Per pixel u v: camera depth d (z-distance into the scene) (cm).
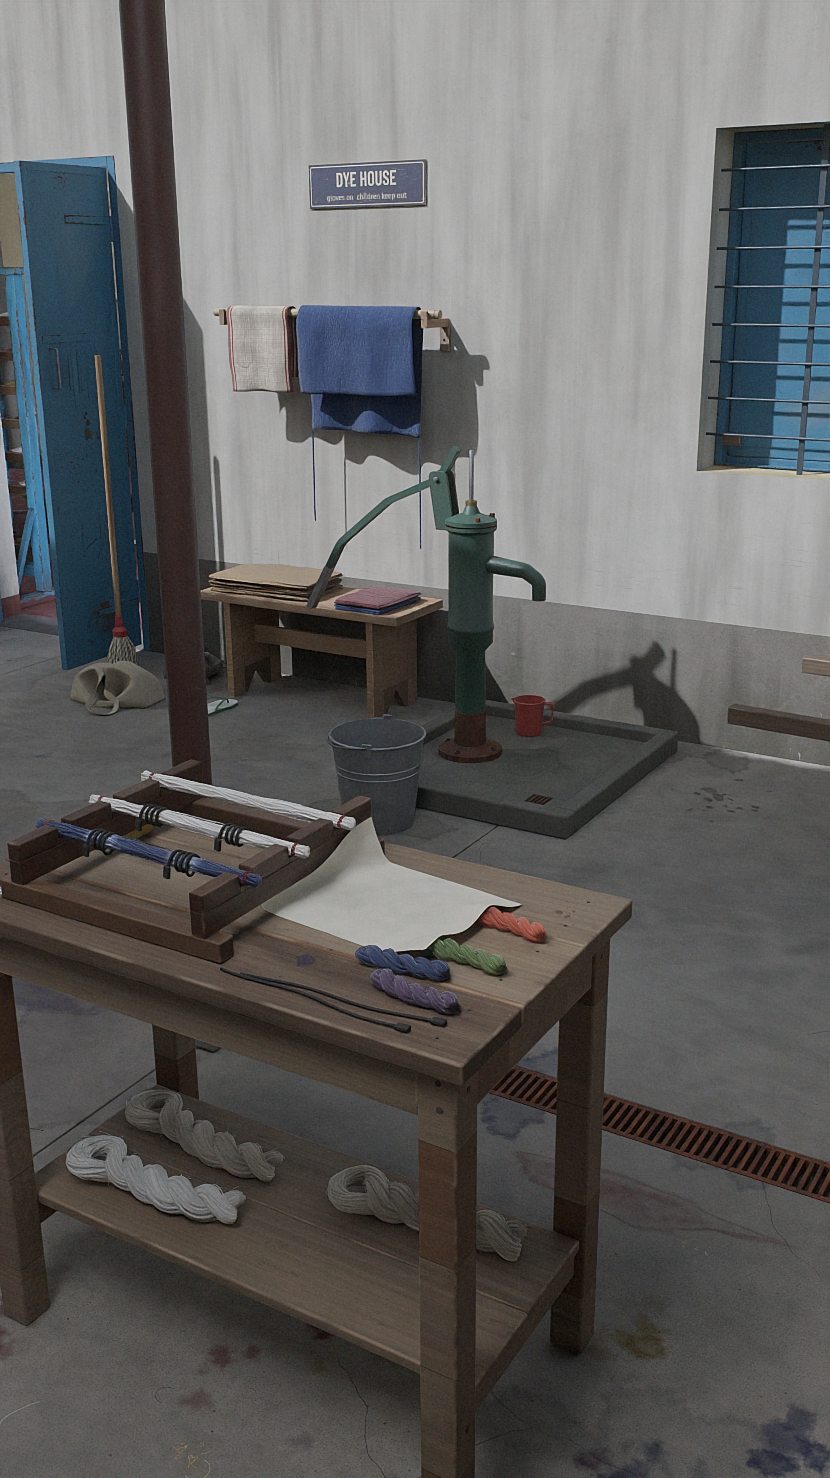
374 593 515.5
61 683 568.0
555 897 196.2
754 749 479.6
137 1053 298.8
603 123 445.1
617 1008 315.5
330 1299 196.0
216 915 179.2
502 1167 260.0
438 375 501.8
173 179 249.6
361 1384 209.6
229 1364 213.7
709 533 465.8
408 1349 186.8
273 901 194.1
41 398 540.1
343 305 514.0
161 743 494.9
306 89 496.5
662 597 481.2
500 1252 201.6
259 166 515.6
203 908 176.6
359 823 206.4
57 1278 232.2
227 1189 219.8
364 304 509.2
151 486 587.5
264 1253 205.3
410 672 533.0
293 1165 225.4
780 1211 247.3
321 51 489.2
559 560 497.7
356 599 506.9
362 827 205.2
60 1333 220.2
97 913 187.4
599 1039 198.8
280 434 545.3
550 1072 290.6
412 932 185.8
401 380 490.0
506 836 411.5
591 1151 203.7
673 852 399.4
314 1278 200.1
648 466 470.2
